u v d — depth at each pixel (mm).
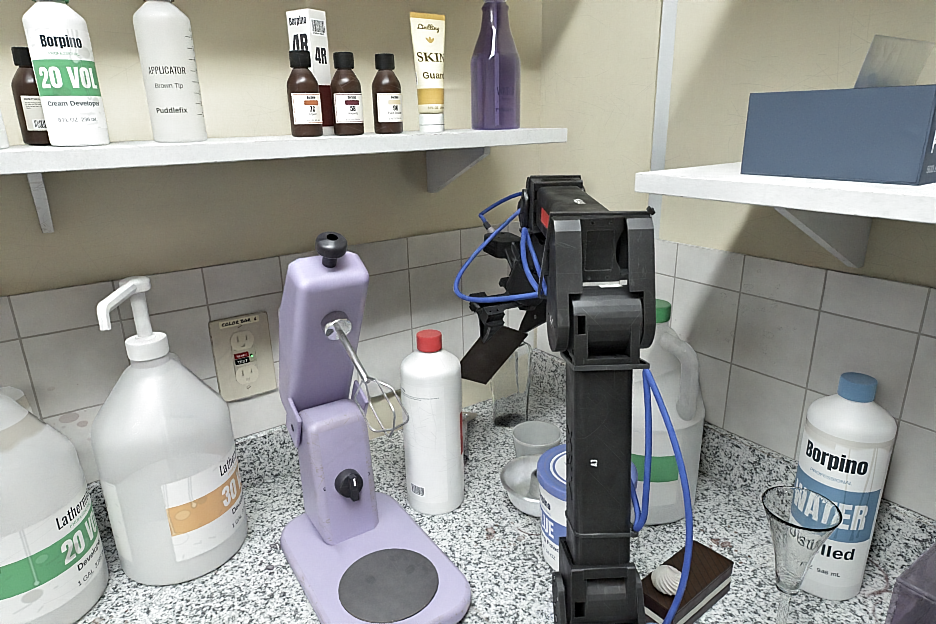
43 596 648
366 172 940
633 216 519
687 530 491
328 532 759
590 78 997
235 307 864
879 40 494
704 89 836
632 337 511
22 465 619
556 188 684
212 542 746
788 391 814
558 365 1177
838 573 679
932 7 615
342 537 769
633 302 512
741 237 835
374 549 754
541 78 1089
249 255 867
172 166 782
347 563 732
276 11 808
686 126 870
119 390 700
